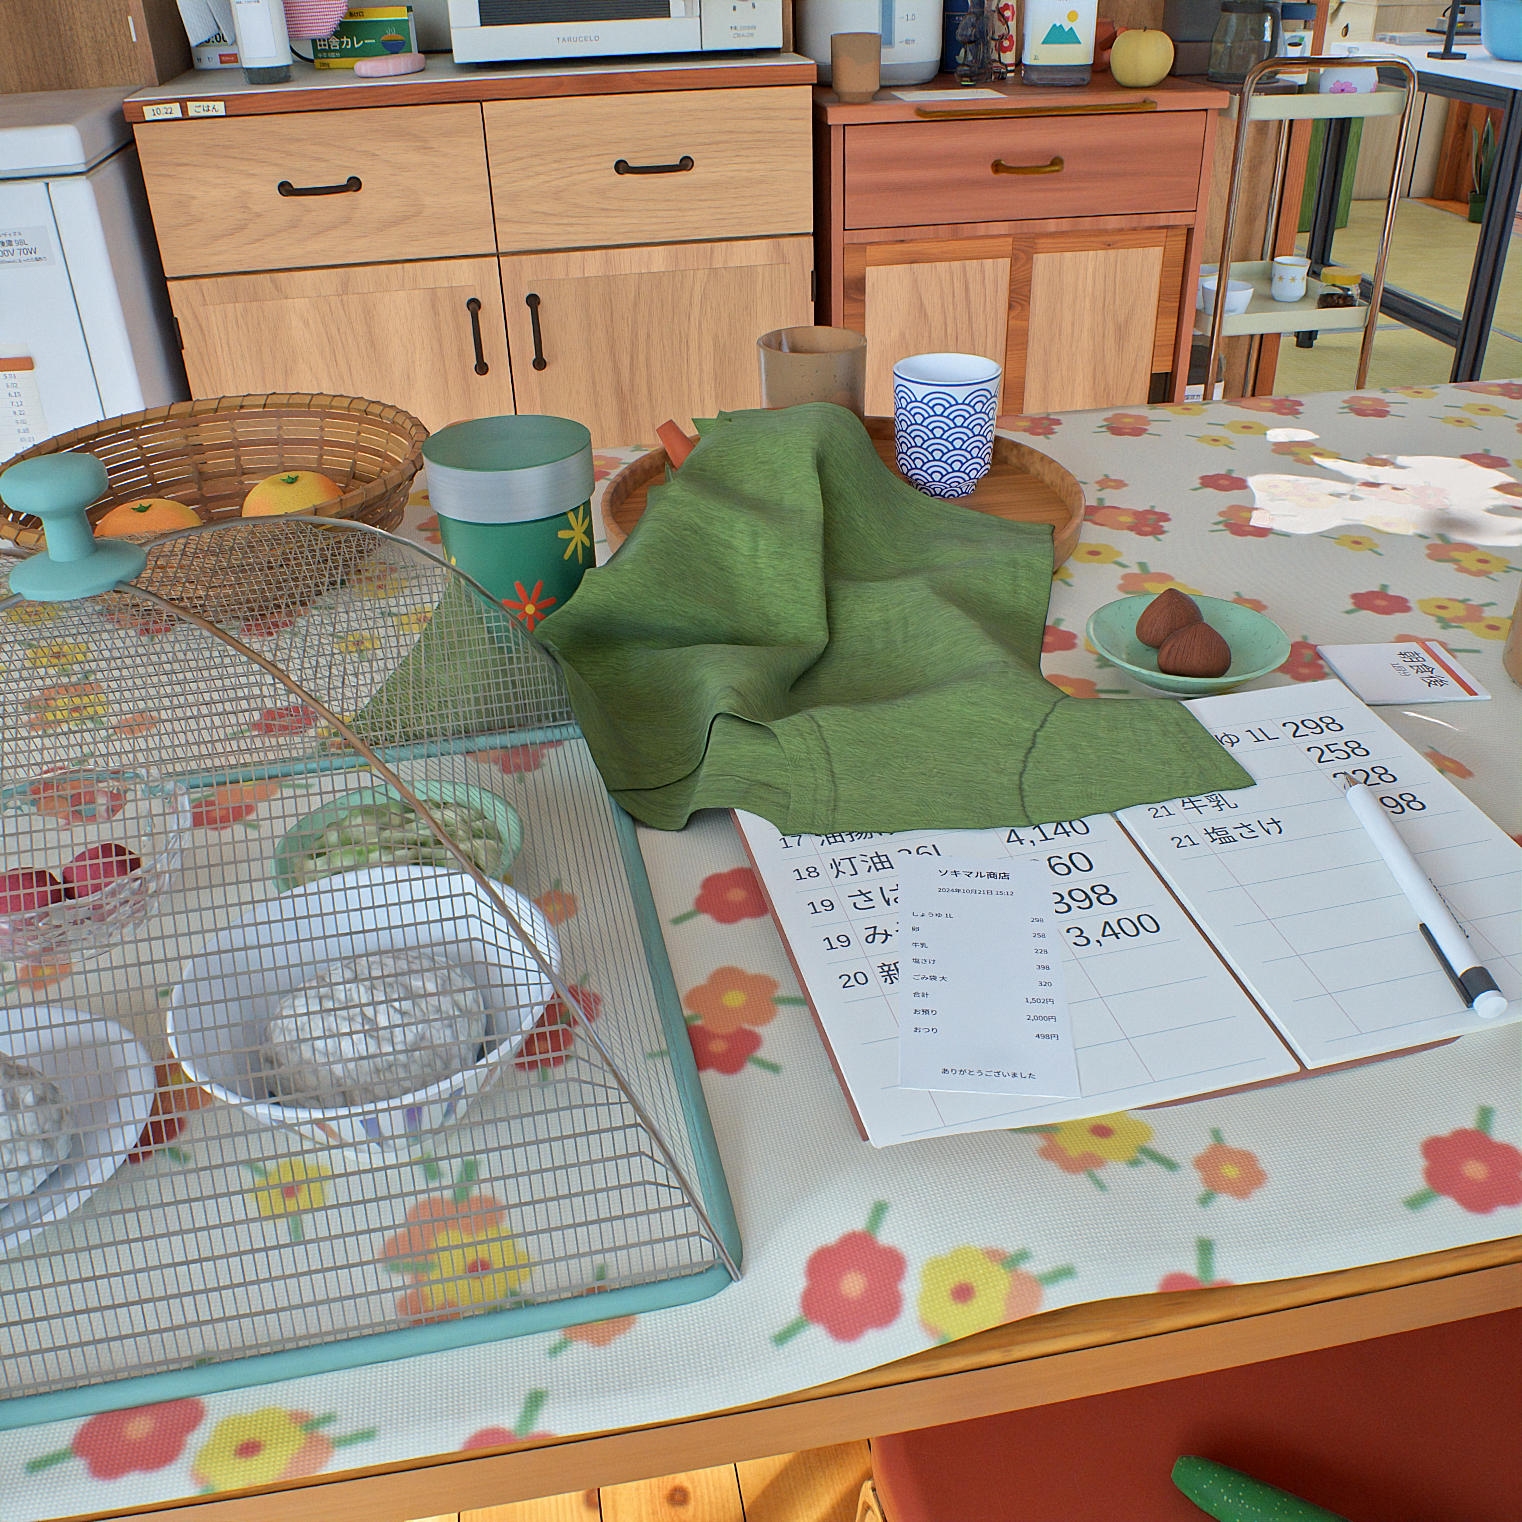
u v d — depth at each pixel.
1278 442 1.021
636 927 0.555
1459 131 5.414
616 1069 0.392
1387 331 3.888
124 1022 0.514
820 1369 0.384
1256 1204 0.422
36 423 1.830
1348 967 0.503
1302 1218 0.419
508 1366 0.388
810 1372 0.383
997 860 0.553
